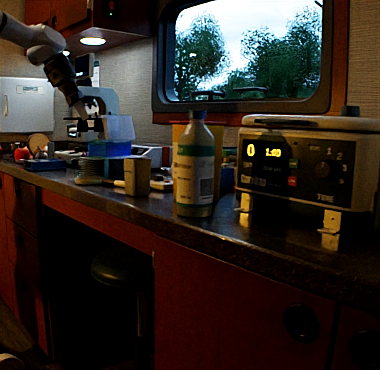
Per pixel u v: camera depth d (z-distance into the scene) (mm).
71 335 1585
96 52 2149
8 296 1930
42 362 1684
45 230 1452
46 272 1479
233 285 689
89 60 1529
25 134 2296
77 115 2409
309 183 725
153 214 796
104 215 1067
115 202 906
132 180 951
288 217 790
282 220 764
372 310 460
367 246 601
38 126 2233
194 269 766
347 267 509
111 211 923
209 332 749
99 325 1671
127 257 1334
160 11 1687
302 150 730
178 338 828
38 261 1478
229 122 1445
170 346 854
